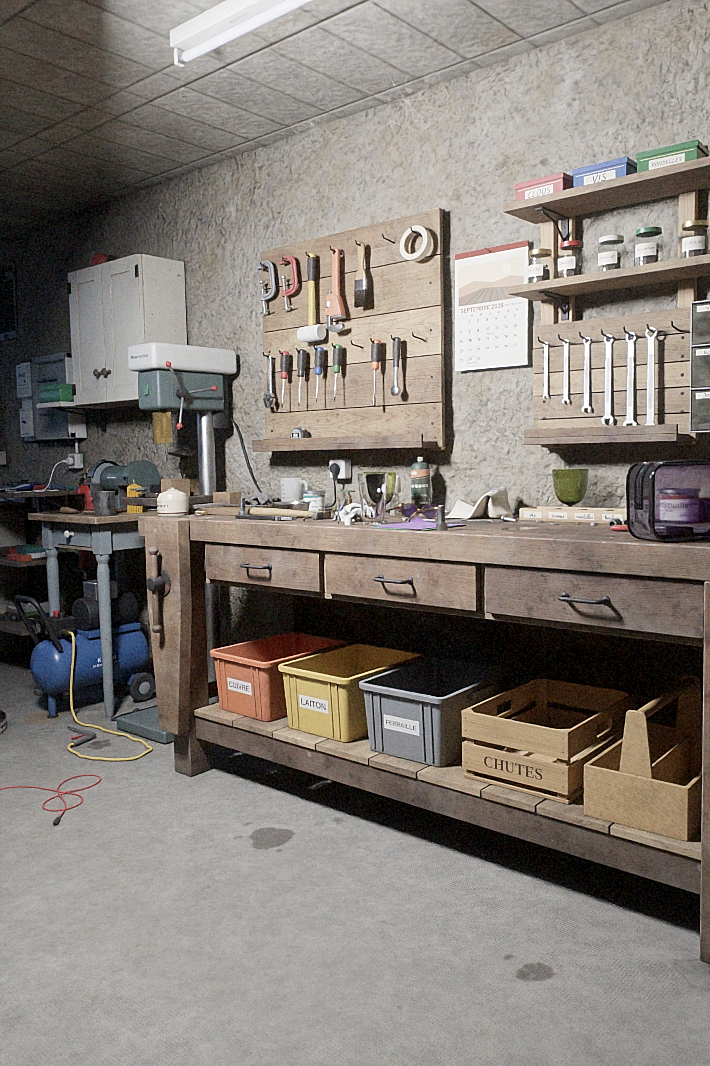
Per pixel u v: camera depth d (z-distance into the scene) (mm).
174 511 2974
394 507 2635
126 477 3734
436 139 2869
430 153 2888
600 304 2545
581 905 2047
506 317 2721
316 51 2600
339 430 3170
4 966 1846
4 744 3293
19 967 1841
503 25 2464
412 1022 1638
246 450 3583
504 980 1763
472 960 1834
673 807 1875
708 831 1783
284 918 2015
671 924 1958
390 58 2656
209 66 2686
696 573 1760
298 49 2585
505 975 1779
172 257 3797
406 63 2692
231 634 3727
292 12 2369
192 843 2417
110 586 3771
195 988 1756
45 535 3795
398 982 1763
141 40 2511
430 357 2882
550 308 2606
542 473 2708
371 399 3061
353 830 2480
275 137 3296
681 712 2234
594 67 2495
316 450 3312
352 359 3104
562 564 1955
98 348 3792
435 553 2183
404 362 2954
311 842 2408
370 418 3070
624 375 2452
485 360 2780
